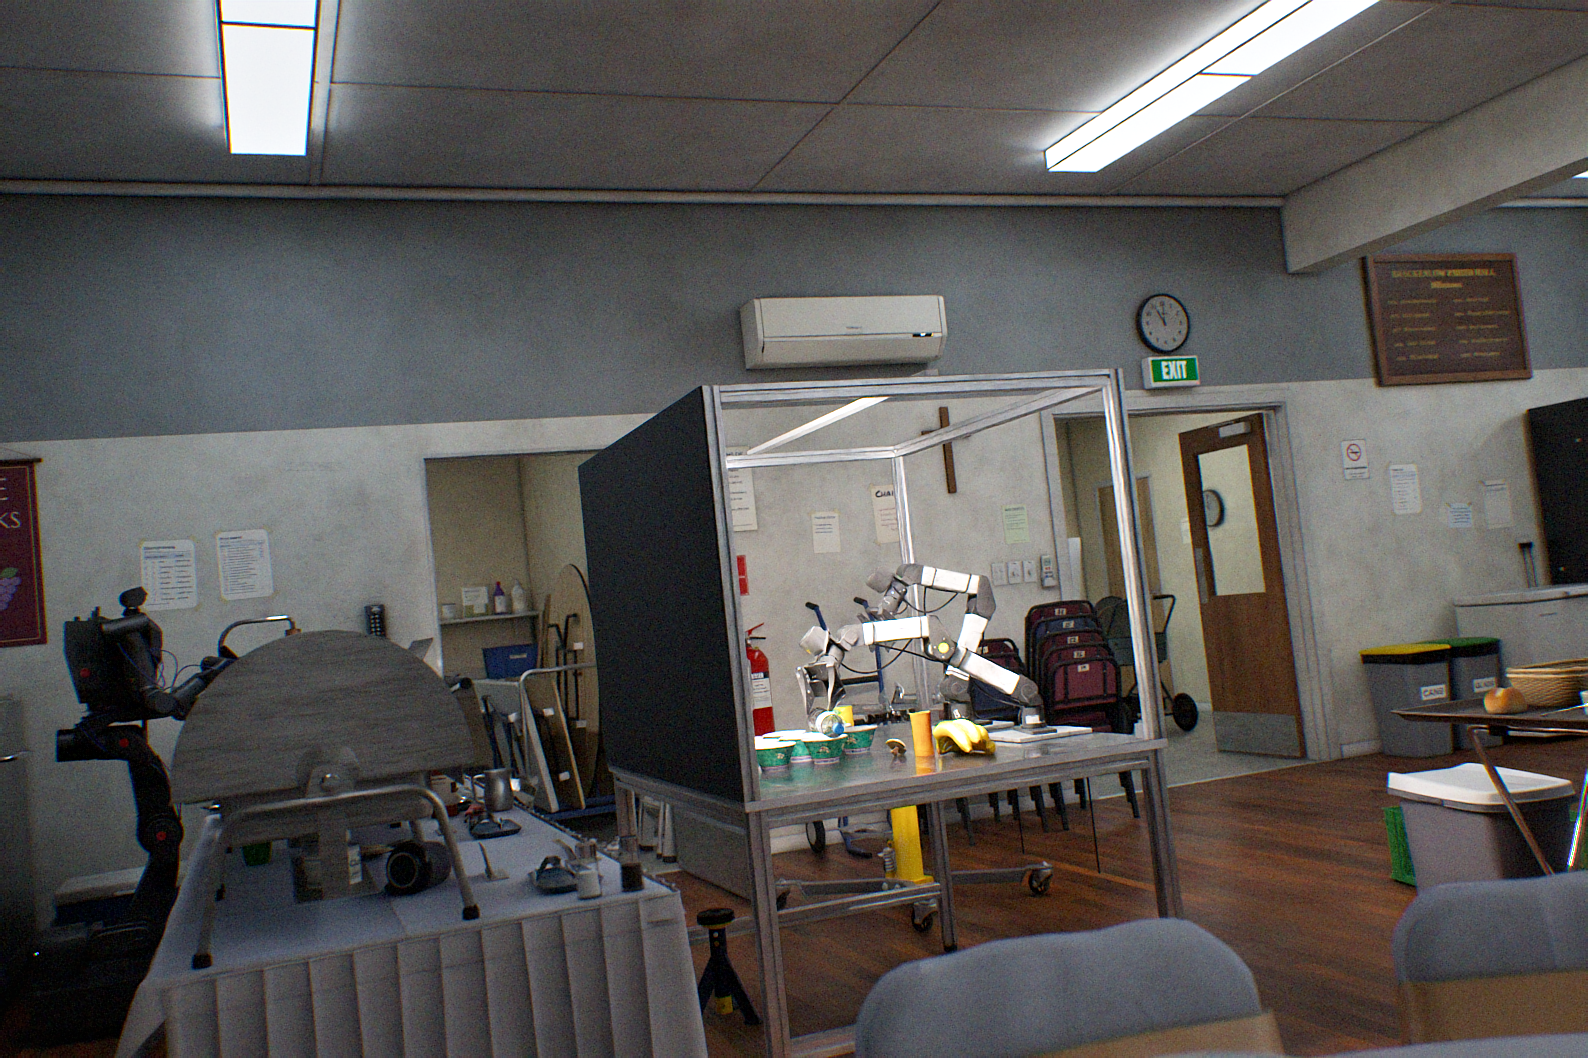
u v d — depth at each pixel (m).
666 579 3.485
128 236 6.039
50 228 5.936
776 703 6.877
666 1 4.815
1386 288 8.479
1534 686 3.077
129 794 5.838
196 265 6.124
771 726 6.653
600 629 4.225
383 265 6.405
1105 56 5.745
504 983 2.097
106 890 5.355
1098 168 6.941
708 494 3.105
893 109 6.067
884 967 4.466
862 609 7.088
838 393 3.222
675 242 6.917
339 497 6.241
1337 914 4.561
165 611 5.950
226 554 6.053
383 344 6.371
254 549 6.095
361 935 2.115
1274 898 4.860
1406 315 8.514
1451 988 1.421
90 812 5.782
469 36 4.931
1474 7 5.652
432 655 6.318
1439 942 1.437
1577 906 1.430
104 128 5.431
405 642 6.282
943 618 7.245
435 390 6.434
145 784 4.938
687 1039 2.179
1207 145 7.093
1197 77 5.822
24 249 5.894
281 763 2.095
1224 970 1.413
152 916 4.912
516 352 6.584
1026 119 6.404
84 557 5.862
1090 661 6.744
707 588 3.166
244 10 4.365
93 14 4.512
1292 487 8.117
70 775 5.769
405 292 6.429
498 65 5.200
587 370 6.697
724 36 5.149
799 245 7.155
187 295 6.099
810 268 7.164
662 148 6.274
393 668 2.164
